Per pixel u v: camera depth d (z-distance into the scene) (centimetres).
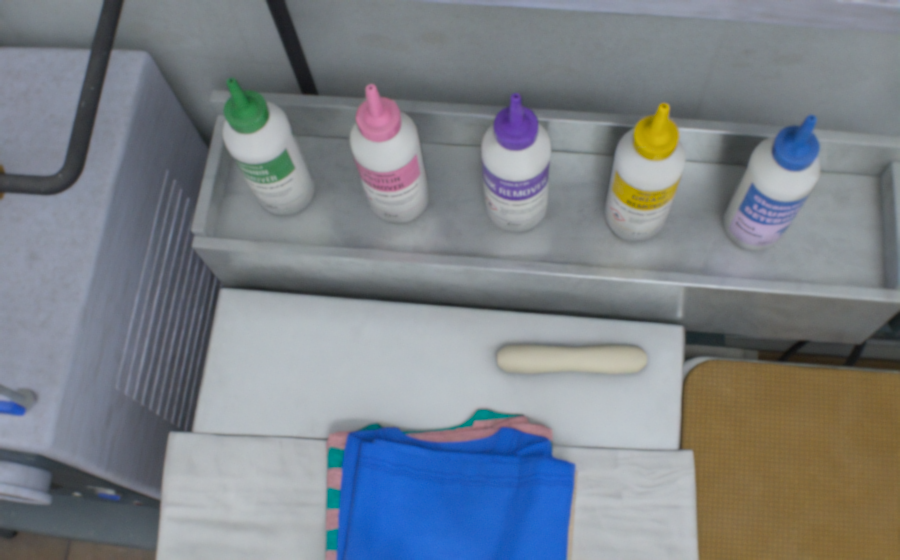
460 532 76.3
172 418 101.5
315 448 83.7
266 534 81.2
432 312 87.7
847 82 89.3
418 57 94.2
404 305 88.1
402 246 85.3
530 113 72.2
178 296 100.9
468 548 75.8
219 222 87.3
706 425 82.3
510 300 88.7
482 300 89.5
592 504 80.4
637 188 74.3
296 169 81.3
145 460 95.2
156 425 97.5
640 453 81.7
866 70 87.0
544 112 82.9
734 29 83.9
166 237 96.4
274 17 83.8
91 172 83.8
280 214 86.7
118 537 114.7
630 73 92.6
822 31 82.4
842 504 79.1
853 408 81.9
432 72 96.5
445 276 84.5
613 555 78.8
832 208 83.9
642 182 73.3
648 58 89.9
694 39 86.1
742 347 171.2
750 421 82.2
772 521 79.0
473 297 89.0
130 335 88.9
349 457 79.6
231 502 82.4
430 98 101.4
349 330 87.5
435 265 82.3
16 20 94.5
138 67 87.5
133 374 90.3
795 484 80.0
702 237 83.8
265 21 90.9
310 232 86.3
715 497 80.1
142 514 115.6
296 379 86.2
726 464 81.0
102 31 75.0
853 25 58.1
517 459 78.8
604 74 93.3
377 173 76.4
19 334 78.7
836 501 79.2
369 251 83.1
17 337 78.6
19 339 78.5
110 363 85.6
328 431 84.3
